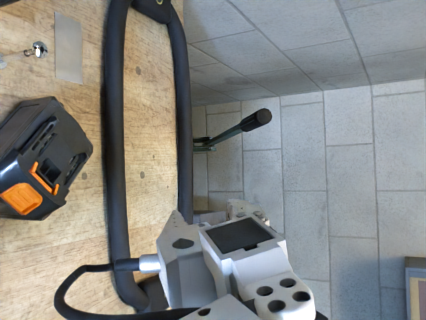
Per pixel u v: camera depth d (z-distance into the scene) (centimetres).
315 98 170.9
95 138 50.3
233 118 189.8
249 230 17.9
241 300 16.2
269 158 180.6
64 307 15.4
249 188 185.1
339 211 165.2
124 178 51.4
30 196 34.5
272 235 17.0
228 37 99.5
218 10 82.9
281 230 177.2
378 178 158.1
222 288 16.6
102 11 52.5
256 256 15.6
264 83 151.9
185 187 66.7
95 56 50.9
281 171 177.7
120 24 52.0
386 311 155.8
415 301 134.1
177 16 65.2
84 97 48.9
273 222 179.1
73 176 38.1
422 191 150.5
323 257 168.1
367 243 159.7
